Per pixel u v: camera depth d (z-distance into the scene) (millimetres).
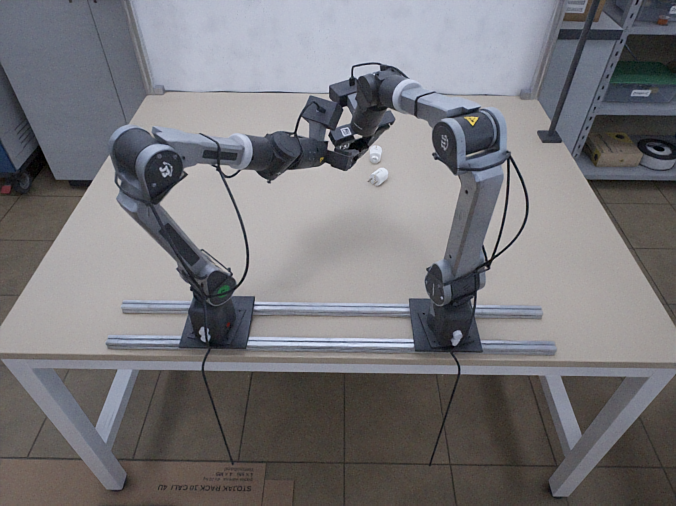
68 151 2348
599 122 2706
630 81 2198
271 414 1646
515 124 1605
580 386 1730
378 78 878
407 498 1455
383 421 1630
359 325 1006
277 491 1464
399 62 1677
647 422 1634
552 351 953
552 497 1460
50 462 1521
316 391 1709
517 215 1266
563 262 1143
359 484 1484
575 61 1367
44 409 1123
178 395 1694
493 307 1017
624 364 953
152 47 1663
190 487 1470
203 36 1630
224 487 1471
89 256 1146
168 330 994
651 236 2308
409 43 1631
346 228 1225
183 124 1590
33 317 1015
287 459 1537
